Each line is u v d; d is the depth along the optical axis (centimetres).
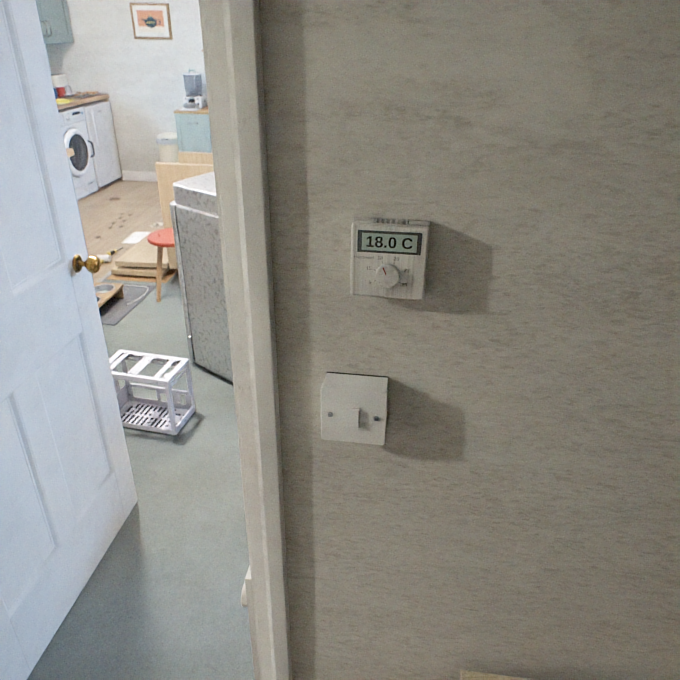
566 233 66.4
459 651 102.7
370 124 63.8
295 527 94.0
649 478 80.3
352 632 104.3
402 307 73.4
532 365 74.7
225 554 207.1
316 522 92.9
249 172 66.2
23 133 150.1
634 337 71.0
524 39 58.1
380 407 76.3
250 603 104.7
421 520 89.6
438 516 88.8
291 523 93.7
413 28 58.9
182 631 181.0
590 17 56.4
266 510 90.5
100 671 169.7
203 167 376.9
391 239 66.5
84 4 598.4
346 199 68.0
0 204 143.8
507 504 85.8
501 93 60.6
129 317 369.0
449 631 100.6
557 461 81.1
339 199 68.1
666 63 57.3
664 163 61.6
